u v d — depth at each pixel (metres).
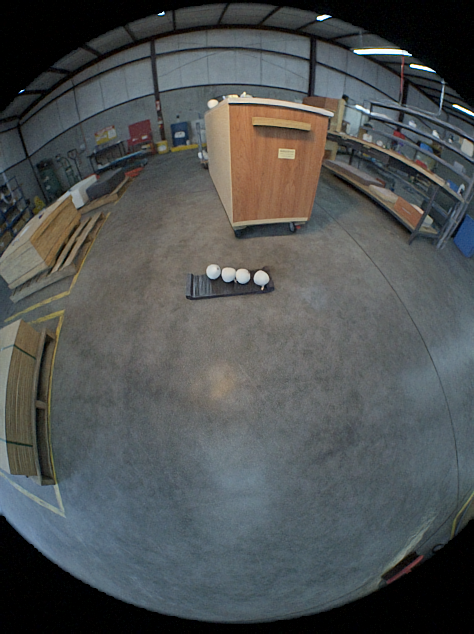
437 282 1.175
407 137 4.039
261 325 0.966
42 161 2.525
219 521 0.452
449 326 0.908
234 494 0.534
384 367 0.806
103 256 1.345
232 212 1.094
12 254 0.770
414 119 2.923
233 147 0.738
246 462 0.617
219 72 2.542
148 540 0.340
